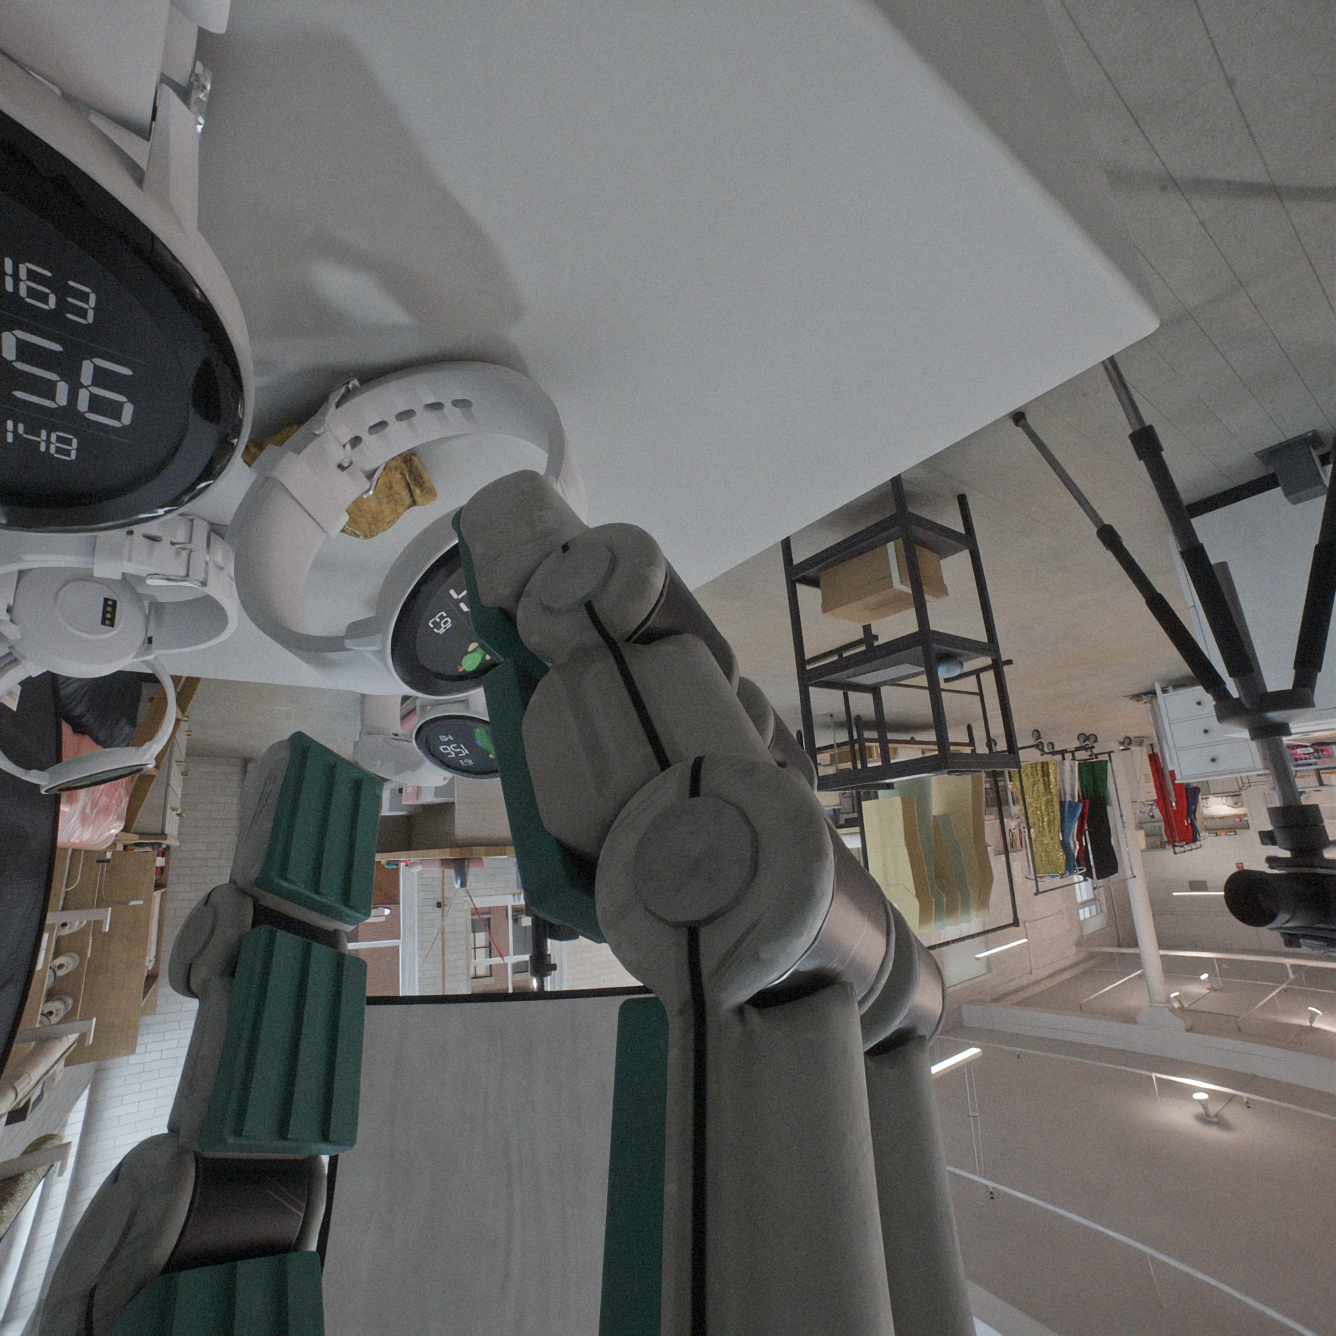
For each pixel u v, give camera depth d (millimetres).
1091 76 792
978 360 152
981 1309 3605
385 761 275
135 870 3978
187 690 2949
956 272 126
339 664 119
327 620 293
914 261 123
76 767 254
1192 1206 4922
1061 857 6828
